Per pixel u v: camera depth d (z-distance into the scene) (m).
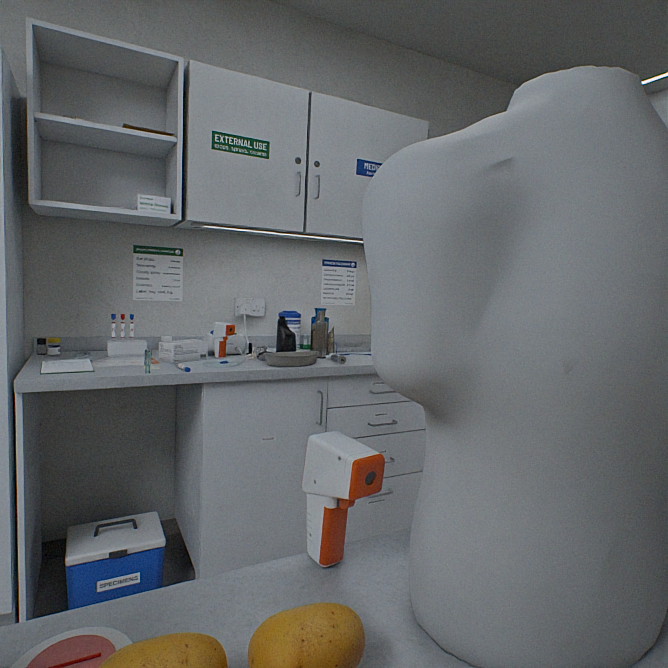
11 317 1.570
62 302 1.940
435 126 2.714
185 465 1.981
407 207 0.340
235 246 2.248
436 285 0.346
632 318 0.343
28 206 1.851
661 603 0.422
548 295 0.342
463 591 0.396
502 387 0.359
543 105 0.393
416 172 0.340
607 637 0.389
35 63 1.634
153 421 2.157
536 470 0.371
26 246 1.862
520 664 0.387
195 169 1.821
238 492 1.773
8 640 0.409
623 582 0.388
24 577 1.471
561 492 0.372
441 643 0.418
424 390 0.372
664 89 2.928
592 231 0.342
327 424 1.922
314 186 2.058
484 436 0.380
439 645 0.423
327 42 2.356
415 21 2.313
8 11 1.759
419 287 0.349
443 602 0.410
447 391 0.369
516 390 0.356
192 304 2.183
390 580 0.517
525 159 0.351
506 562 0.383
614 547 0.384
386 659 0.407
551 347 0.344
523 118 0.373
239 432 1.750
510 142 0.357
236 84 1.859
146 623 0.436
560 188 0.347
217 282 2.226
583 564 0.378
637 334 0.345
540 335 0.345
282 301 2.389
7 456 1.519
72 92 1.864
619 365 0.346
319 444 0.519
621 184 0.351
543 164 0.350
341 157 2.104
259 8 2.184
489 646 0.391
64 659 0.376
